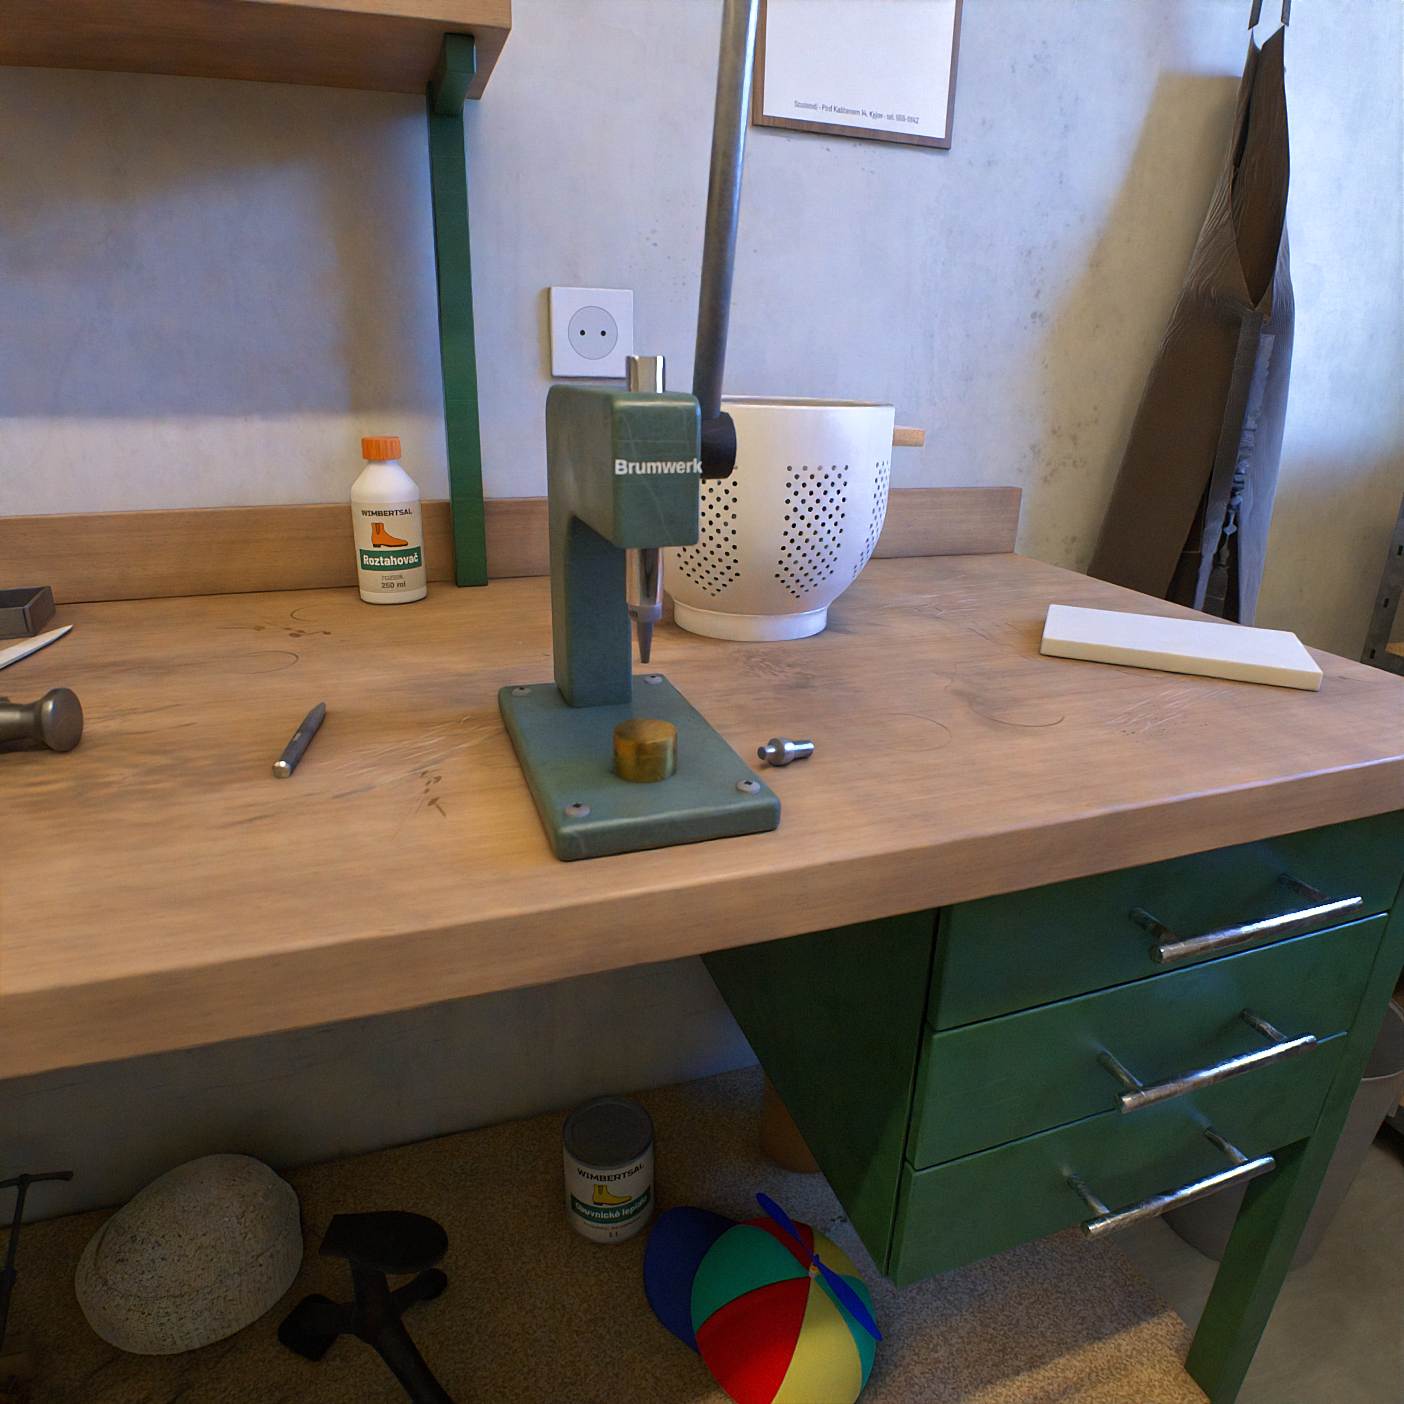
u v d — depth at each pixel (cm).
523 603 84.1
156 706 57.6
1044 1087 57.9
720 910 40.7
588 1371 87.6
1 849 40.4
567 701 54.1
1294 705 62.8
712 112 87.5
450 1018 111.7
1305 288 118.6
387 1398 84.3
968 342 104.8
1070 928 53.5
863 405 79.0
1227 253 98.2
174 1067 101.7
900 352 102.4
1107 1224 58.6
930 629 78.9
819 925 42.9
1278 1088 68.2
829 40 88.1
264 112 75.6
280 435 84.5
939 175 97.1
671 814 41.9
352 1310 84.8
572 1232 102.5
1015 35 94.6
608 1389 86.0
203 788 46.8
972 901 50.0
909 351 102.7
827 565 76.5
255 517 83.8
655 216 89.0
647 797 43.2
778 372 98.5
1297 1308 112.2
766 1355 81.7
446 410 83.6
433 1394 81.4
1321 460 129.7
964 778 50.3
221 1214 88.5
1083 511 118.3
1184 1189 61.1
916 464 107.8
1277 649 70.3
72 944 34.0
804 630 75.5
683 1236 97.8
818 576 70.4
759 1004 80.2
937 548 109.7
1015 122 97.9
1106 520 112.7
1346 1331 109.0
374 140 79.0
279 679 63.0
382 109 78.4
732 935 41.4
